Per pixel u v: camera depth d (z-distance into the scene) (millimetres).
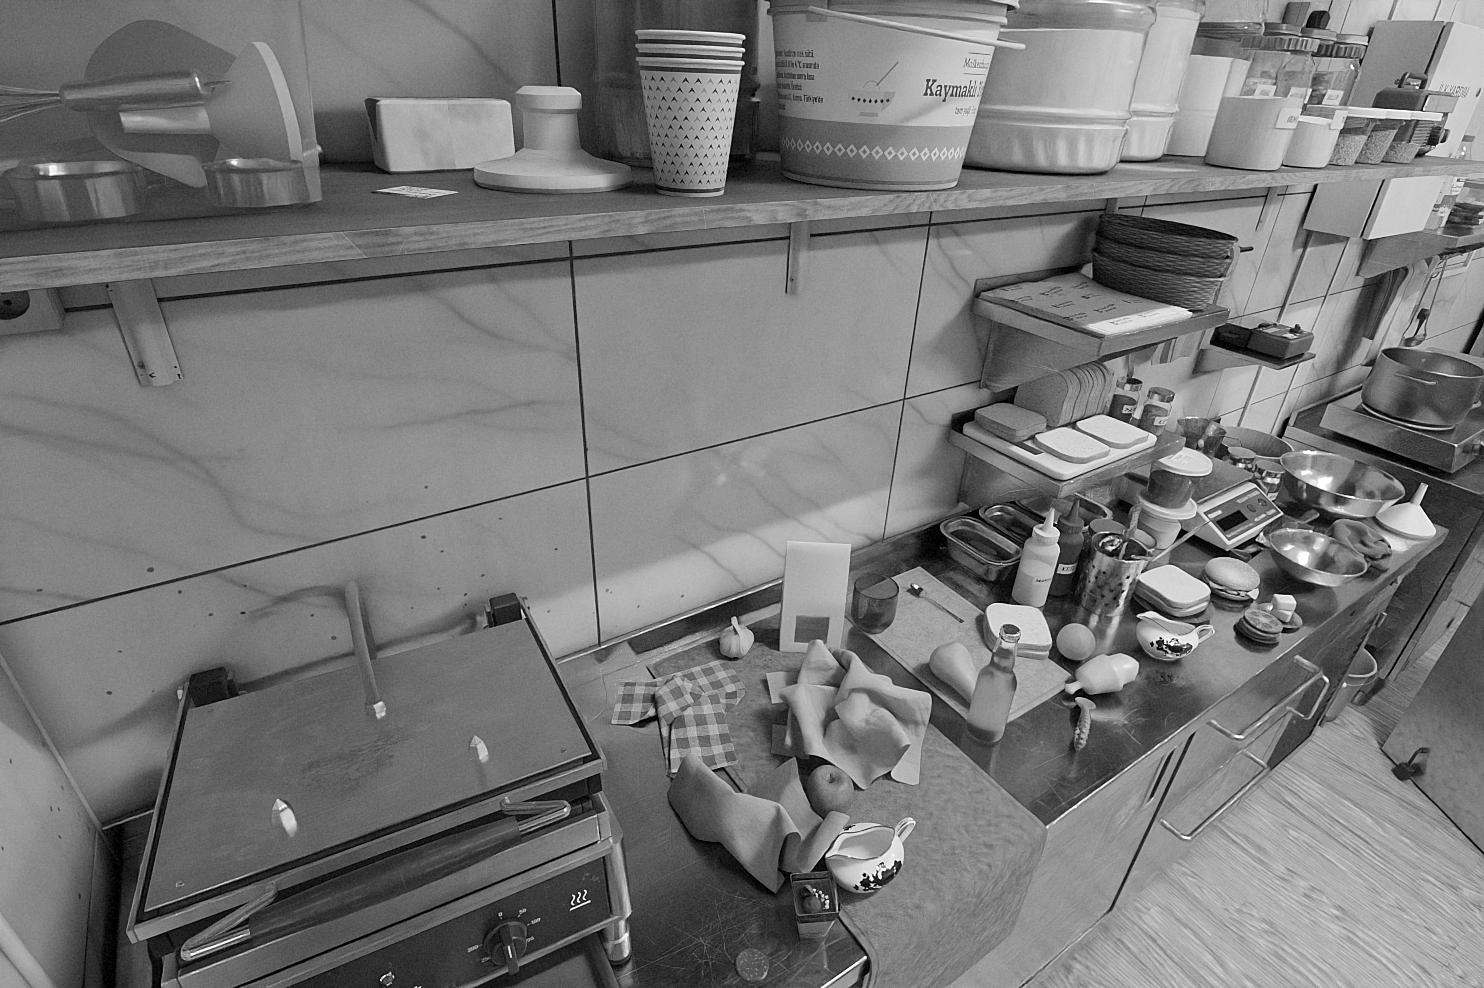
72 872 781
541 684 844
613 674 1223
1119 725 1168
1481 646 1971
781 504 1295
